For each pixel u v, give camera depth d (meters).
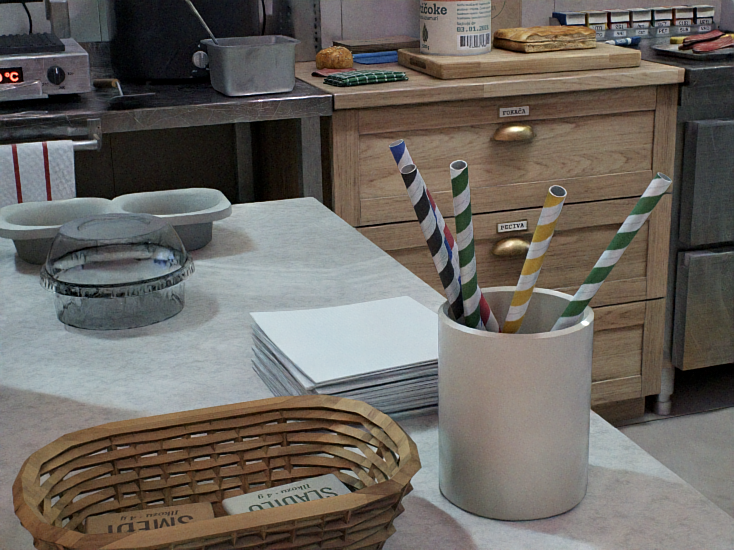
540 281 2.572
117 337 0.863
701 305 2.714
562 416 0.577
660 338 2.714
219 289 0.968
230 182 2.964
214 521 0.496
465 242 0.546
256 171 2.978
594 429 0.693
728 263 2.706
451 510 0.603
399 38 2.924
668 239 2.645
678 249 2.714
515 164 2.471
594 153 2.527
